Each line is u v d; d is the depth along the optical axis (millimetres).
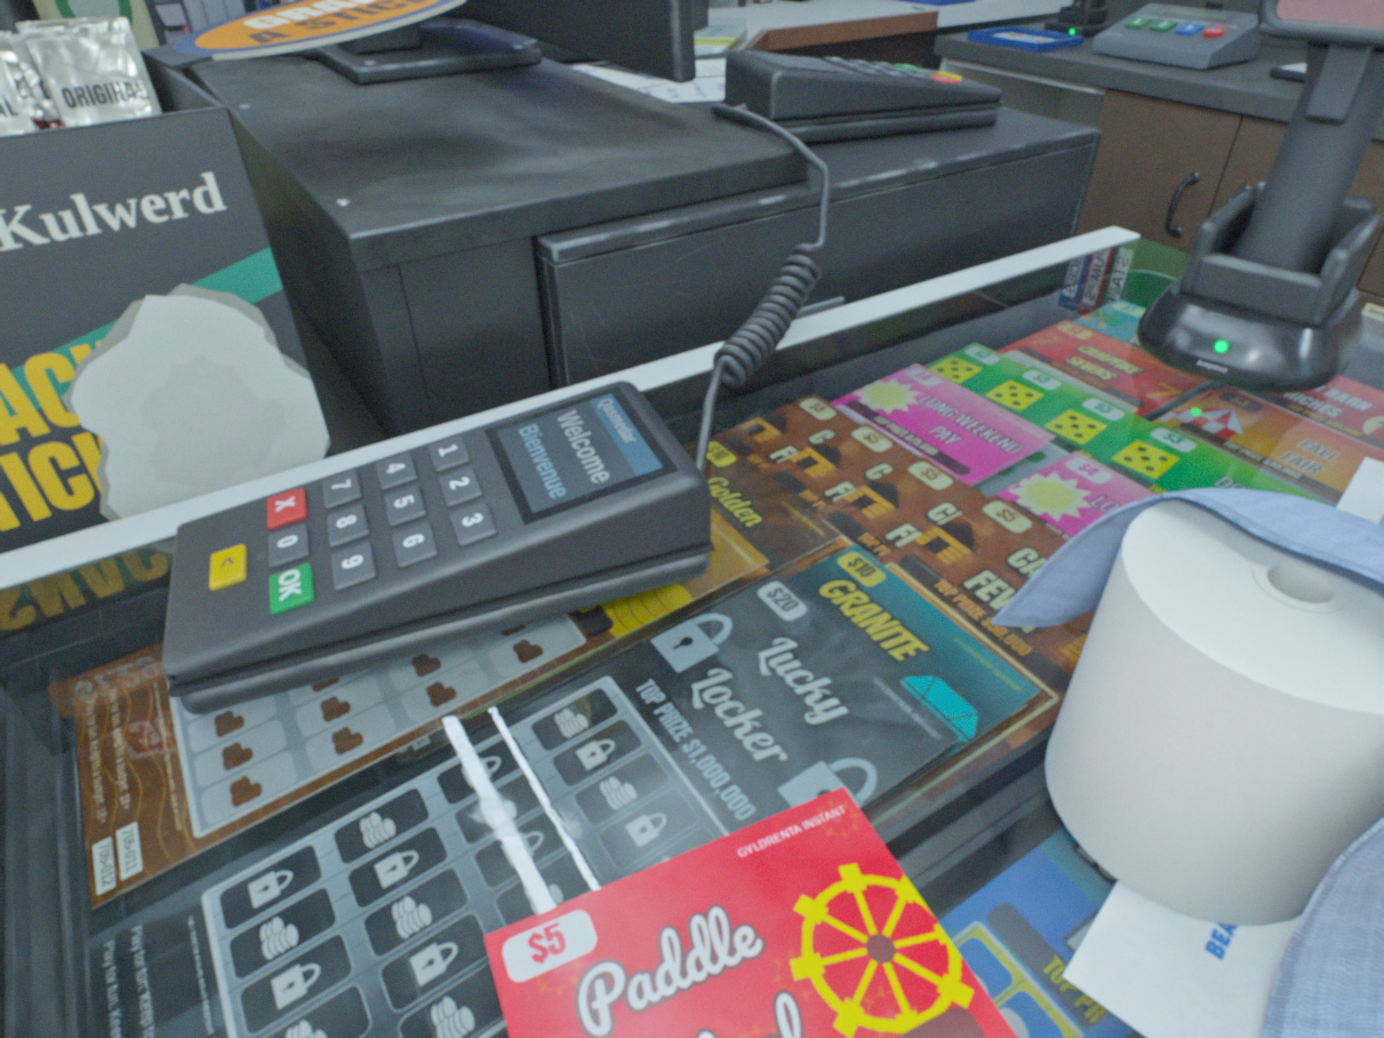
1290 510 205
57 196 318
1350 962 179
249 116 572
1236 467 435
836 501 415
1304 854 190
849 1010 195
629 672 325
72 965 251
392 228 392
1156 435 460
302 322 618
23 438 348
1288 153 403
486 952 249
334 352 559
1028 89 2123
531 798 287
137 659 360
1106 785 212
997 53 1796
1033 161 576
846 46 1844
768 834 231
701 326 496
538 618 294
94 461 368
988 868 273
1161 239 1646
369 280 401
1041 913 253
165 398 372
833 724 300
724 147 495
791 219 492
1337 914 175
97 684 350
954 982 200
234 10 1075
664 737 301
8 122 386
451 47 711
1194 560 198
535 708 316
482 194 429
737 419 482
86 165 318
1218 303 432
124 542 334
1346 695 166
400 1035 234
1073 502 414
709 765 291
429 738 320
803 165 496
